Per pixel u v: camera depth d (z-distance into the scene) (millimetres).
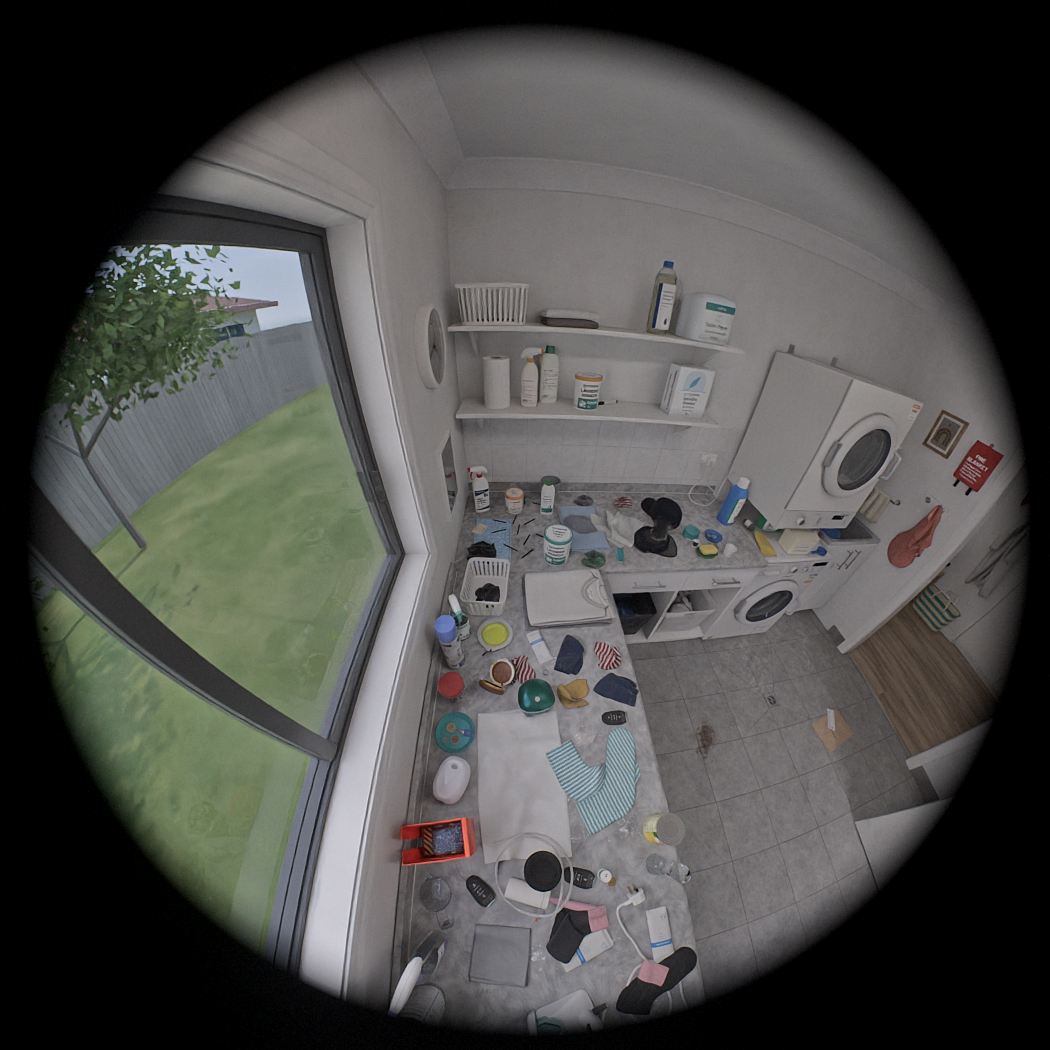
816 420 1090
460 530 1522
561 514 1561
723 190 799
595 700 897
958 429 1017
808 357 1292
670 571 1369
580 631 1093
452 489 1235
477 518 1595
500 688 856
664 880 520
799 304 1124
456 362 1335
